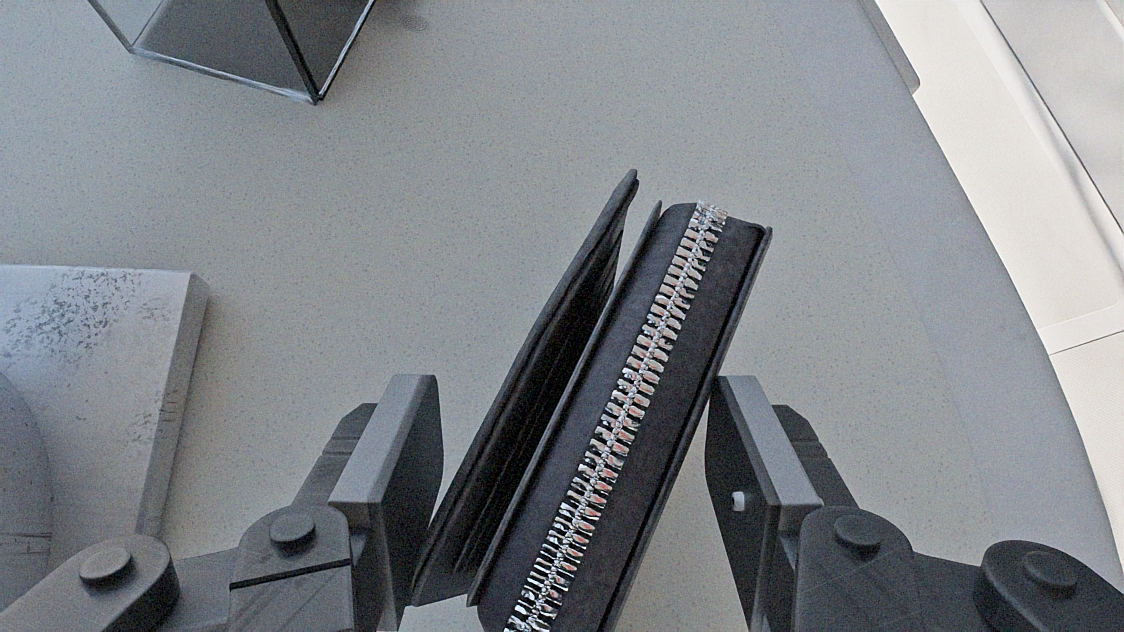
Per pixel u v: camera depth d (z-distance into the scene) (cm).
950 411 21.2
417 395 10.8
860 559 7.3
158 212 22.3
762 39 25.8
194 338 20.3
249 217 22.4
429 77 24.5
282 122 23.6
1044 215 107.6
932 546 19.8
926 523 20.0
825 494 9.1
